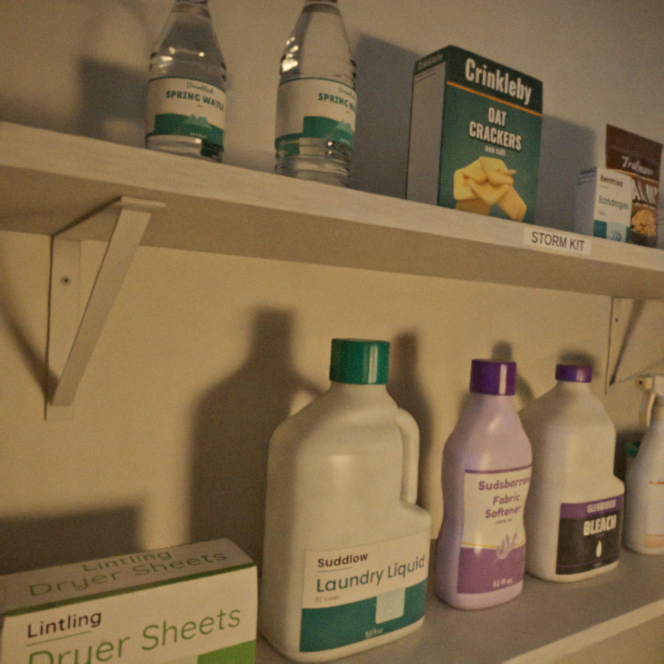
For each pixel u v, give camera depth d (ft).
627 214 2.236
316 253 1.821
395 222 1.202
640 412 2.620
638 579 2.357
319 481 1.630
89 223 1.333
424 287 2.547
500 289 2.804
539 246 1.444
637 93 3.299
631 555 2.604
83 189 0.973
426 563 1.871
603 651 3.472
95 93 1.791
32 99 1.702
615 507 2.382
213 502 2.084
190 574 1.432
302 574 1.640
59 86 1.737
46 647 1.238
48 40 1.714
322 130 1.470
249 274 2.102
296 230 1.323
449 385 2.664
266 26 2.077
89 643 1.285
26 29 1.683
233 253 1.984
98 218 1.242
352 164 2.308
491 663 1.720
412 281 2.509
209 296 2.027
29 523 1.769
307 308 2.240
